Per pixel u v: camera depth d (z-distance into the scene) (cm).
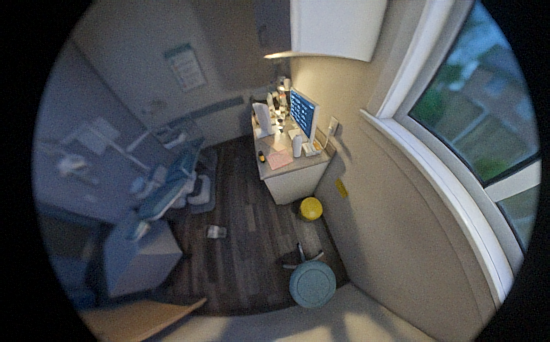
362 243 55.8
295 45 19.4
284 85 104.4
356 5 11.1
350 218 66.7
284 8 14.1
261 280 88.9
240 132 217.4
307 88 75.6
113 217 51.8
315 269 58.8
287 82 101.8
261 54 62.6
